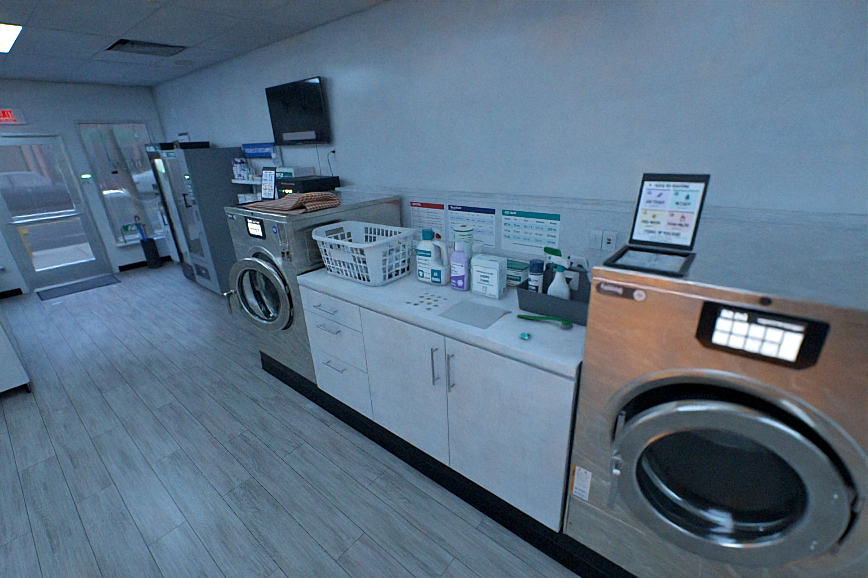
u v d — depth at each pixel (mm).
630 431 1181
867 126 1581
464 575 1712
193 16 2976
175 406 2934
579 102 2239
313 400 2910
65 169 5636
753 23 1696
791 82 1678
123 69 4745
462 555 1794
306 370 2825
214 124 5166
